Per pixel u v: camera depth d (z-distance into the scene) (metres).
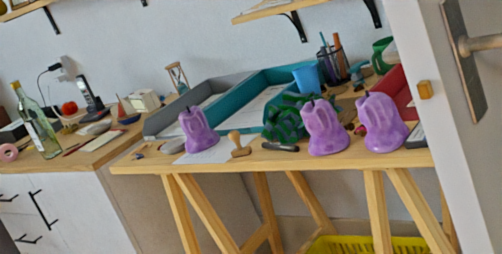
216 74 2.216
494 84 0.773
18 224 2.493
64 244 2.321
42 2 2.219
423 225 1.315
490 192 0.743
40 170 2.128
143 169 1.762
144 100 2.206
